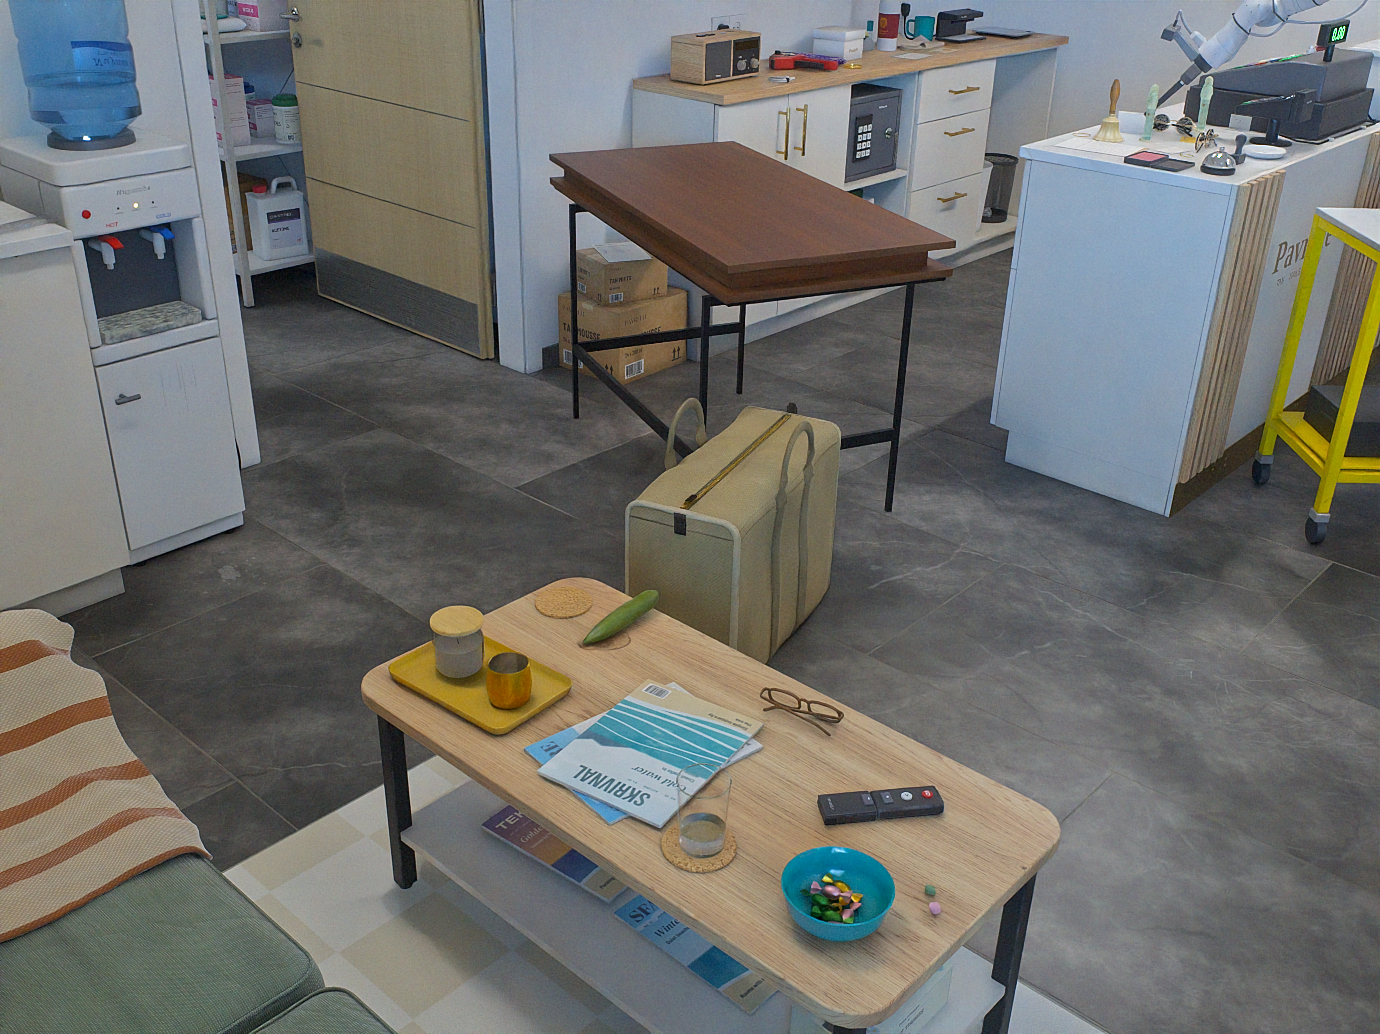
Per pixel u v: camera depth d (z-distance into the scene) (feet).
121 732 8.755
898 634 10.056
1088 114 18.800
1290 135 12.339
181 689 9.203
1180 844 8.016
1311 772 8.670
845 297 16.930
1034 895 7.599
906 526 11.636
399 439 13.033
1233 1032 6.754
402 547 11.086
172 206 9.841
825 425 9.849
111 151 9.519
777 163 12.649
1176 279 11.155
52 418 9.248
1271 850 7.987
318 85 15.419
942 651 9.859
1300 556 11.312
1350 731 9.083
